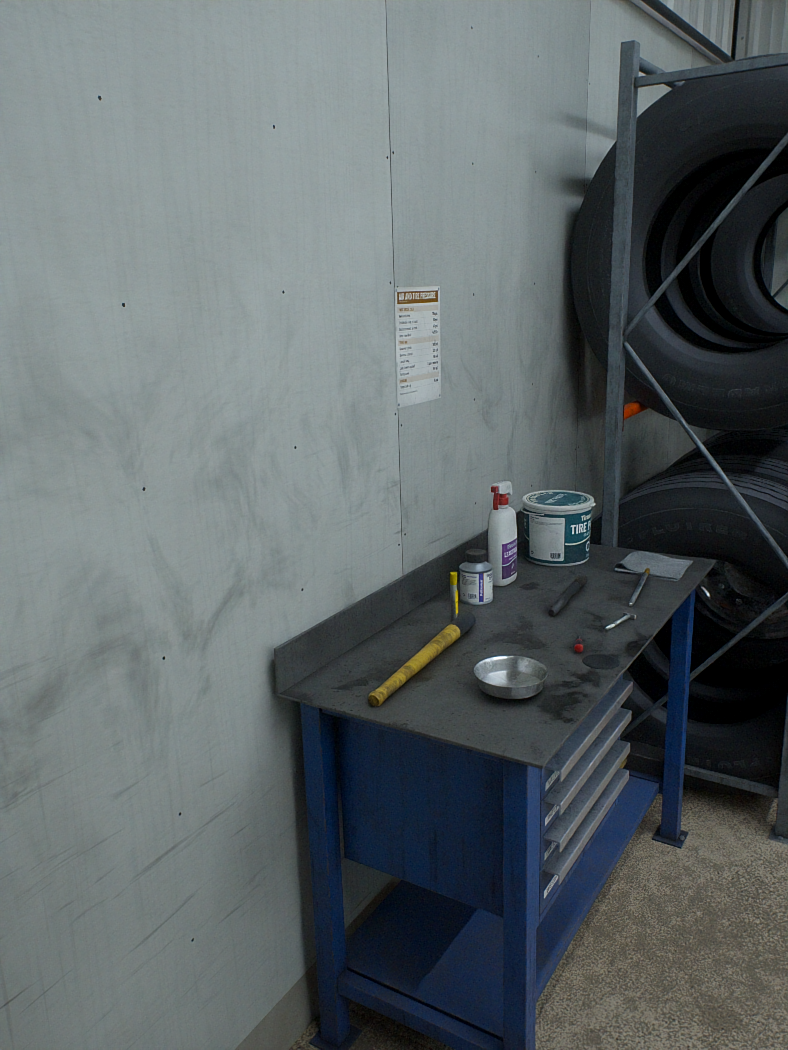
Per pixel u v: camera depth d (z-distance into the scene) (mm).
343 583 2043
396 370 2123
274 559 1817
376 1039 2107
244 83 1586
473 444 2521
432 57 2095
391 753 1840
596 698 1773
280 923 1995
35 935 1422
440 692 1818
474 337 2447
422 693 1816
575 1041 2087
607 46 3002
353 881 2245
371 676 1901
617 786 2024
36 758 1380
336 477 1969
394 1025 2144
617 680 2031
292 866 2007
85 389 1373
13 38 1211
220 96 1540
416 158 2089
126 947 1596
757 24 4333
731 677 3354
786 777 2728
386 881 2394
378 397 2074
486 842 1767
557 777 1762
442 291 2267
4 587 1296
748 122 2508
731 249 4123
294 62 1691
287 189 1716
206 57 1504
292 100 1698
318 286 1832
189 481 1585
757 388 2662
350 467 2010
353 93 1856
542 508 2527
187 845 1700
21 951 1404
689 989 2226
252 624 1783
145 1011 1659
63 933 1470
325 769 1891
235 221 1606
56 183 1290
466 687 1837
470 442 2503
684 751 2727
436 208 2193
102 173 1354
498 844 1752
